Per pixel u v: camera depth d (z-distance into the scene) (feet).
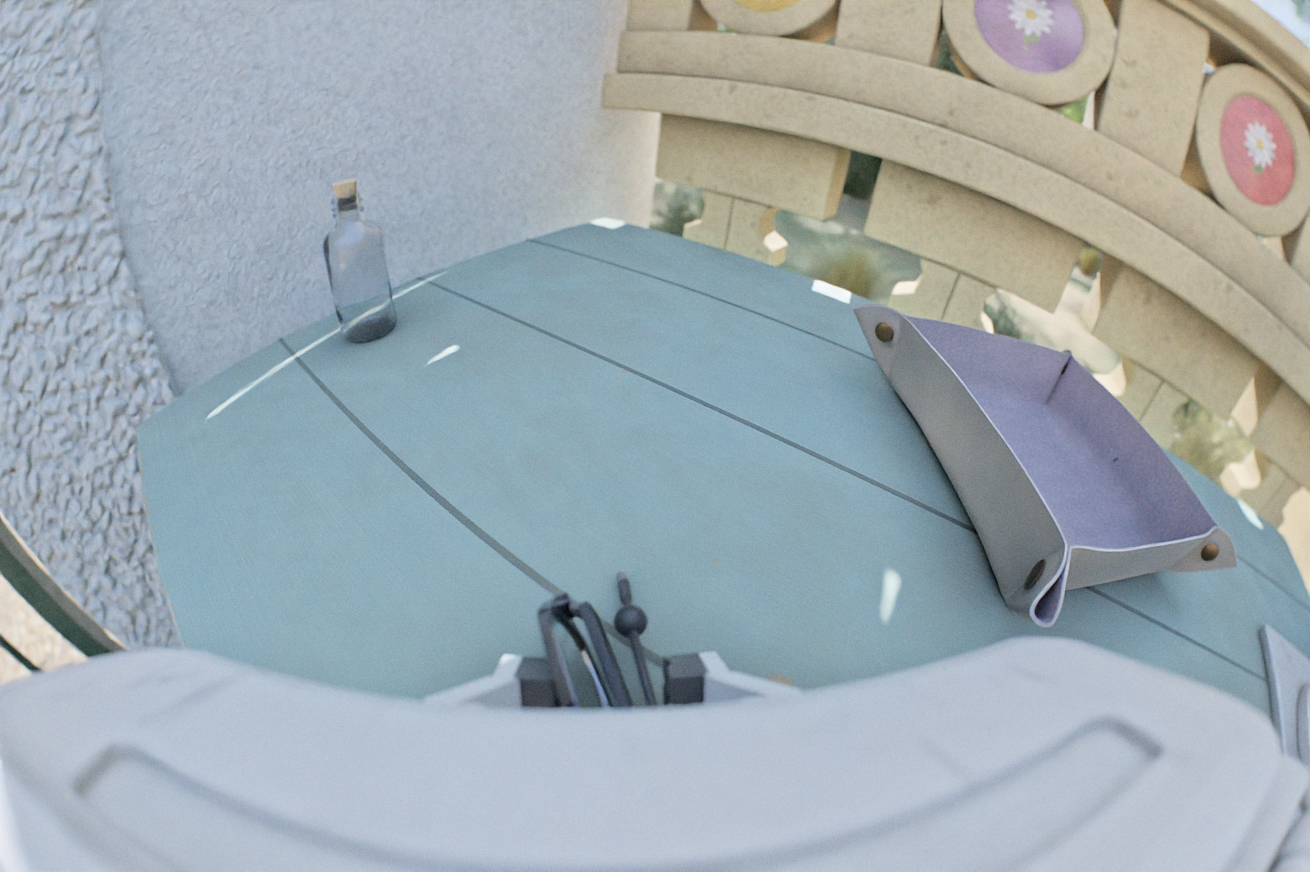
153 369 0.619
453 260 1.417
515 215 1.558
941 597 0.521
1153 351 0.990
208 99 0.494
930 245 1.301
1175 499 0.544
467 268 1.156
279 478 0.523
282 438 0.583
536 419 0.702
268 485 0.509
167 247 0.574
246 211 0.733
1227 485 0.985
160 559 0.359
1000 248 1.174
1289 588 0.478
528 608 0.460
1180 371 0.946
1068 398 0.865
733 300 1.145
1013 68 0.852
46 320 0.304
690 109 1.346
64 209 0.266
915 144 1.062
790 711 0.215
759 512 0.610
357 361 0.768
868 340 0.887
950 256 1.281
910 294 1.433
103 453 0.519
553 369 0.814
